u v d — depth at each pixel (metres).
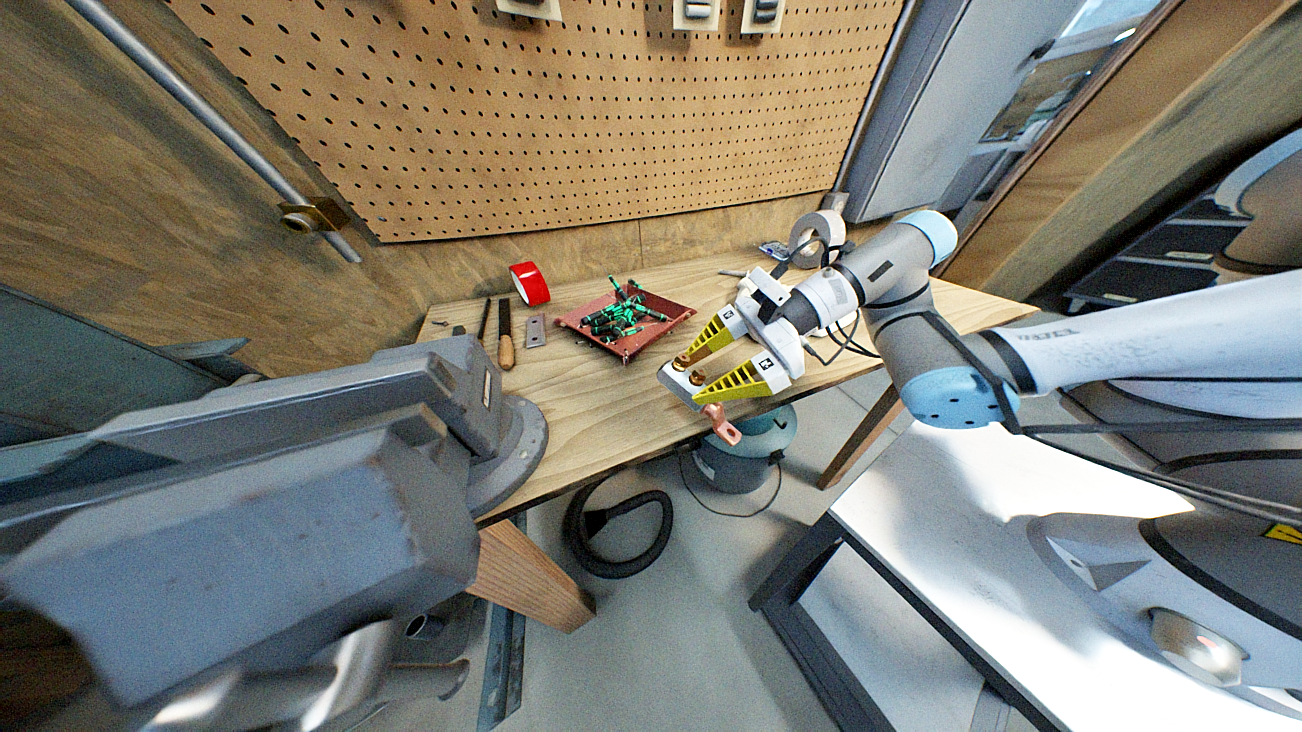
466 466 0.305
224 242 0.558
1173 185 1.874
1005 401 0.238
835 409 1.556
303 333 0.663
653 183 0.709
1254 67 1.441
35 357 0.351
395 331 0.715
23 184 0.497
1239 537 0.309
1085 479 0.472
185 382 0.415
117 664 0.168
